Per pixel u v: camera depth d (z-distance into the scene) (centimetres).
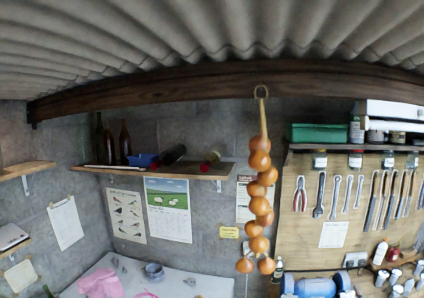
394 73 37.7
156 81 55.8
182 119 105.8
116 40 37.8
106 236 133.1
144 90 57.2
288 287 68.1
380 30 23.6
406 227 74.9
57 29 24.4
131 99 58.8
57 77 51.7
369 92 41.1
